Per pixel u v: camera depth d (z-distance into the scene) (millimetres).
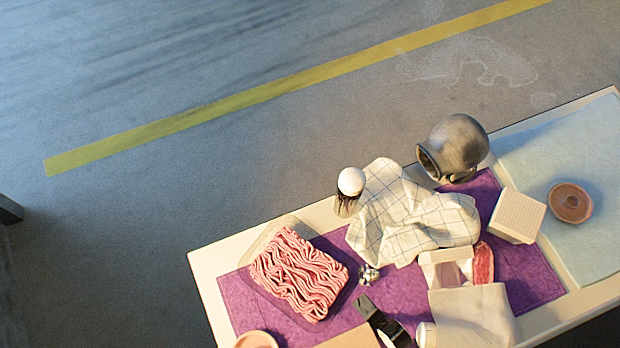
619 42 2362
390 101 2202
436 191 1084
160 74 2239
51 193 1995
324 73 2257
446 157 1033
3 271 1775
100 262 1884
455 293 1004
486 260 1026
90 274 1865
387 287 1009
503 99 2218
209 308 990
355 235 1049
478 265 1021
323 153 2091
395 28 2371
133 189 2009
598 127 1174
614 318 450
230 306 989
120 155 2070
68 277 1859
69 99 2177
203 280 1013
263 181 2033
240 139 2111
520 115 2185
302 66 2271
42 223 1943
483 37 2359
